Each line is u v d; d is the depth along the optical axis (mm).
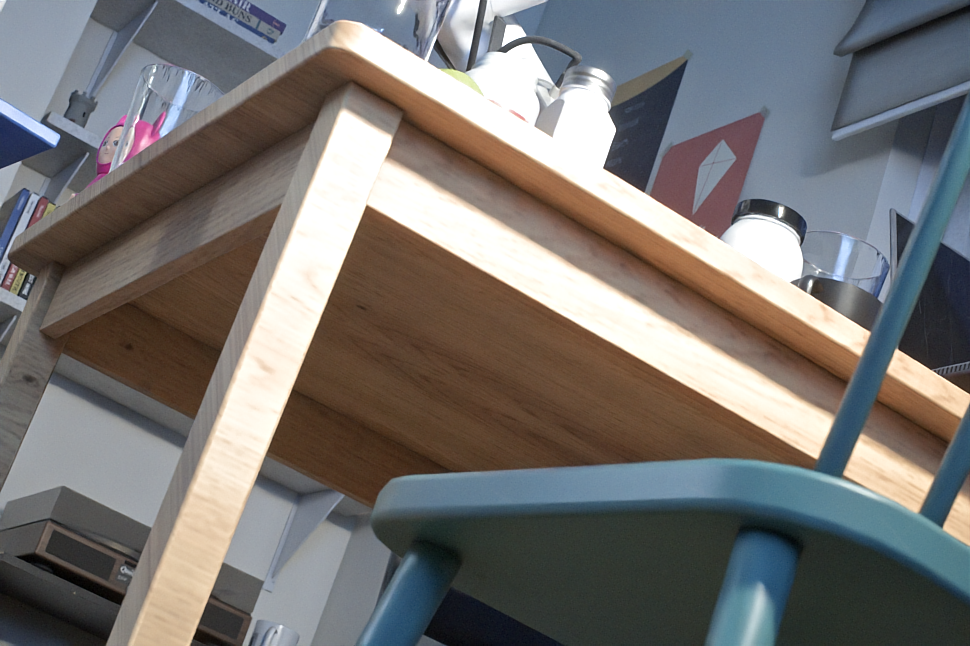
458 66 1863
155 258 1642
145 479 3762
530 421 1885
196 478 1263
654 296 1479
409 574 1188
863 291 1604
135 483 3750
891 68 2887
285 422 2020
